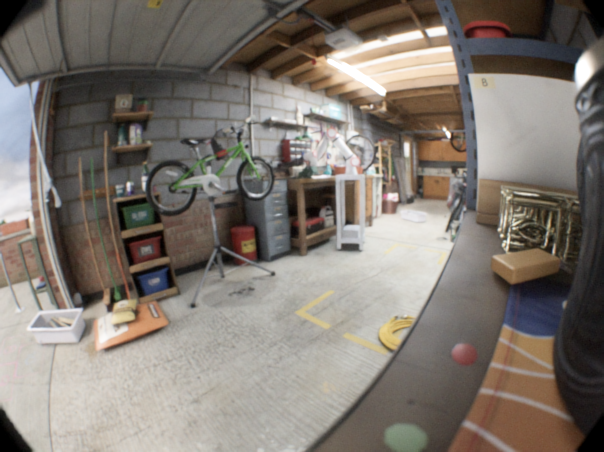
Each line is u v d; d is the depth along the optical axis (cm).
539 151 17.2
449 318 8.2
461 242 17.7
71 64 69.8
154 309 132.3
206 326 132.9
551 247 12.3
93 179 123.0
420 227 358.2
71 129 107.4
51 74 60.6
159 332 119.2
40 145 75.4
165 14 76.4
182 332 123.4
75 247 125.7
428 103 361.9
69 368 58.6
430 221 396.8
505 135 20.6
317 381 90.3
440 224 369.7
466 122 31.9
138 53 107.1
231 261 251.8
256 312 152.5
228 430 60.0
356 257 249.1
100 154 136.2
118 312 104.6
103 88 120.8
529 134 17.8
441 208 532.7
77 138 114.6
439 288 10.8
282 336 126.3
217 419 64.8
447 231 319.2
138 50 103.2
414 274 194.2
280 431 62.1
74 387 48.5
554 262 7.6
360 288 180.3
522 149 19.2
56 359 58.1
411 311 139.2
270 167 194.1
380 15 133.1
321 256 258.6
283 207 252.2
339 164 392.9
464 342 6.5
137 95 149.6
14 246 112.6
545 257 8.4
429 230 336.3
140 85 148.7
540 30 23.9
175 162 133.1
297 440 57.7
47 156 86.3
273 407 74.9
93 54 77.5
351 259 244.3
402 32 140.3
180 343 112.4
